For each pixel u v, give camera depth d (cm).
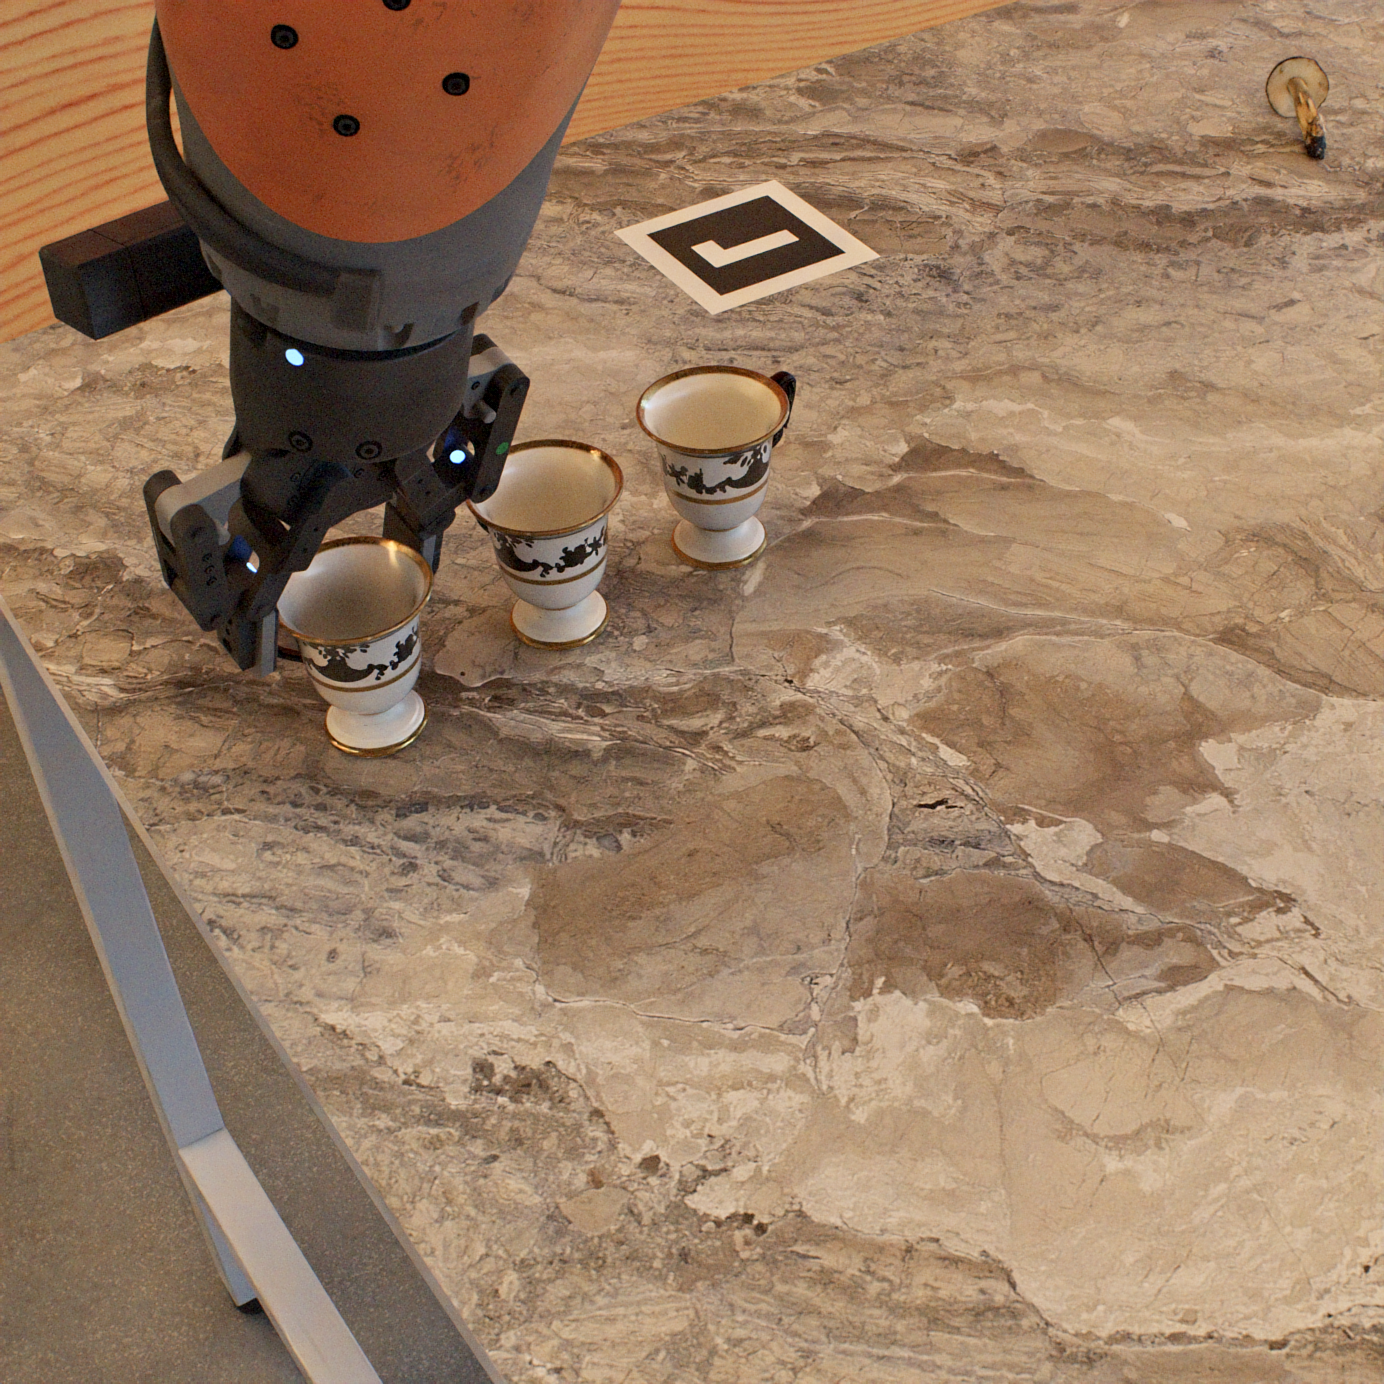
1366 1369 54.8
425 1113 63.0
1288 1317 56.2
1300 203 102.6
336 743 75.1
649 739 75.1
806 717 75.6
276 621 70.2
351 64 47.7
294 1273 123.8
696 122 111.4
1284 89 109.0
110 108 94.2
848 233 101.6
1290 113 109.5
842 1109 62.5
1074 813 71.4
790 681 77.1
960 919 68.0
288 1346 122.0
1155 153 107.0
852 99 112.8
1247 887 68.4
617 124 111.2
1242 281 97.0
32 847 182.4
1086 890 68.7
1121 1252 58.2
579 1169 61.2
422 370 60.6
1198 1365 55.3
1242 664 76.7
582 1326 57.2
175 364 95.5
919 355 93.1
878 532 83.5
